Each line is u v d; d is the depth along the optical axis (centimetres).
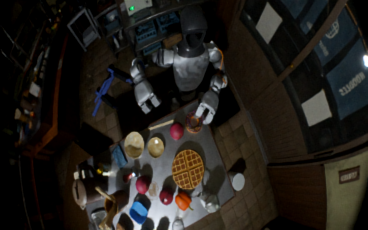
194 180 55.9
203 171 57.0
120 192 52.5
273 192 129.4
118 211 42.6
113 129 158.8
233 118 163.8
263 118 138.2
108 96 173.3
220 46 172.8
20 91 89.9
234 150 151.4
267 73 106.5
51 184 110.5
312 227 45.0
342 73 25.2
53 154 133.0
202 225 124.4
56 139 114.1
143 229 48.4
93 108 167.7
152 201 55.9
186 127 65.3
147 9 112.4
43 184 90.3
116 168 60.2
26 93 67.7
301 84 198.3
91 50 205.0
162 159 62.3
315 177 55.5
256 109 148.4
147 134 66.0
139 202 51.9
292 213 87.0
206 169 60.8
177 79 68.1
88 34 187.8
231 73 173.8
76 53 183.7
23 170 51.9
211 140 65.1
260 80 120.7
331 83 39.8
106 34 147.7
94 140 153.5
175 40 175.4
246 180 139.2
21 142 48.3
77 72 180.7
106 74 185.2
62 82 129.2
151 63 61.0
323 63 43.5
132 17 112.5
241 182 114.4
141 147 62.4
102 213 51.1
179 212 54.4
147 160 62.0
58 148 132.5
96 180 49.5
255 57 116.0
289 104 89.2
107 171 51.6
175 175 56.6
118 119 163.1
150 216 53.4
